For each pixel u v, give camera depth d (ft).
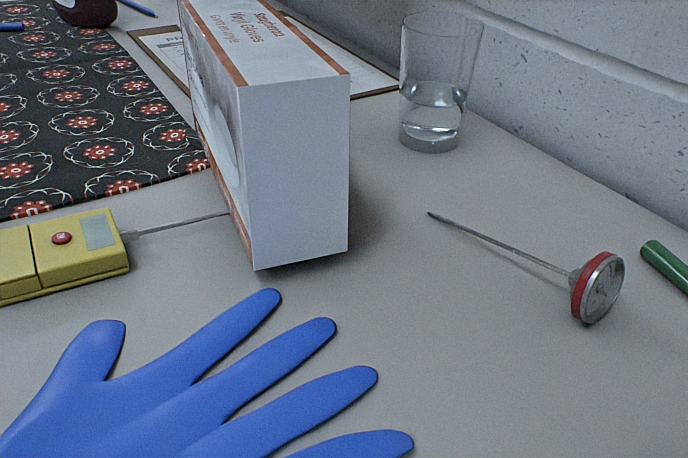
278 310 1.250
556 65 1.787
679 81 1.491
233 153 1.334
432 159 1.798
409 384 1.104
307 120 1.147
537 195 1.651
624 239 1.496
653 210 1.651
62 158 1.674
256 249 1.259
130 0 2.922
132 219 1.498
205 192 1.610
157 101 2.039
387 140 1.889
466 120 2.025
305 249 1.305
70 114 1.931
